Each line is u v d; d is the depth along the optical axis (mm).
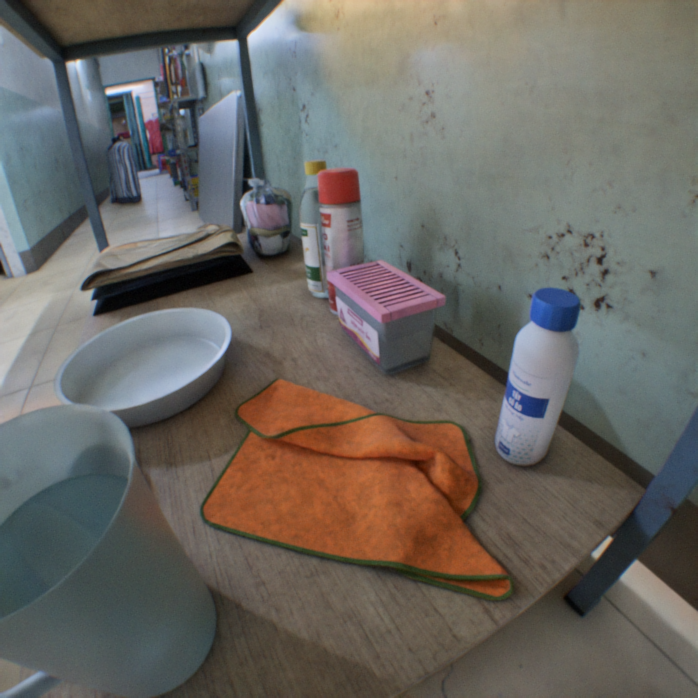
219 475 339
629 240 325
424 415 401
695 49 206
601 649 305
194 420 412
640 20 232
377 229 774
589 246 369
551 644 323
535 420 293
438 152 537
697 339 285
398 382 454
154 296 735
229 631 214
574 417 451
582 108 318
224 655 199
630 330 351
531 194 417
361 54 615
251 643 207
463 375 456
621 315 356
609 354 382
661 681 259
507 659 318
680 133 245
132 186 3566
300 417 404
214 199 1774
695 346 288
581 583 338
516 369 290
